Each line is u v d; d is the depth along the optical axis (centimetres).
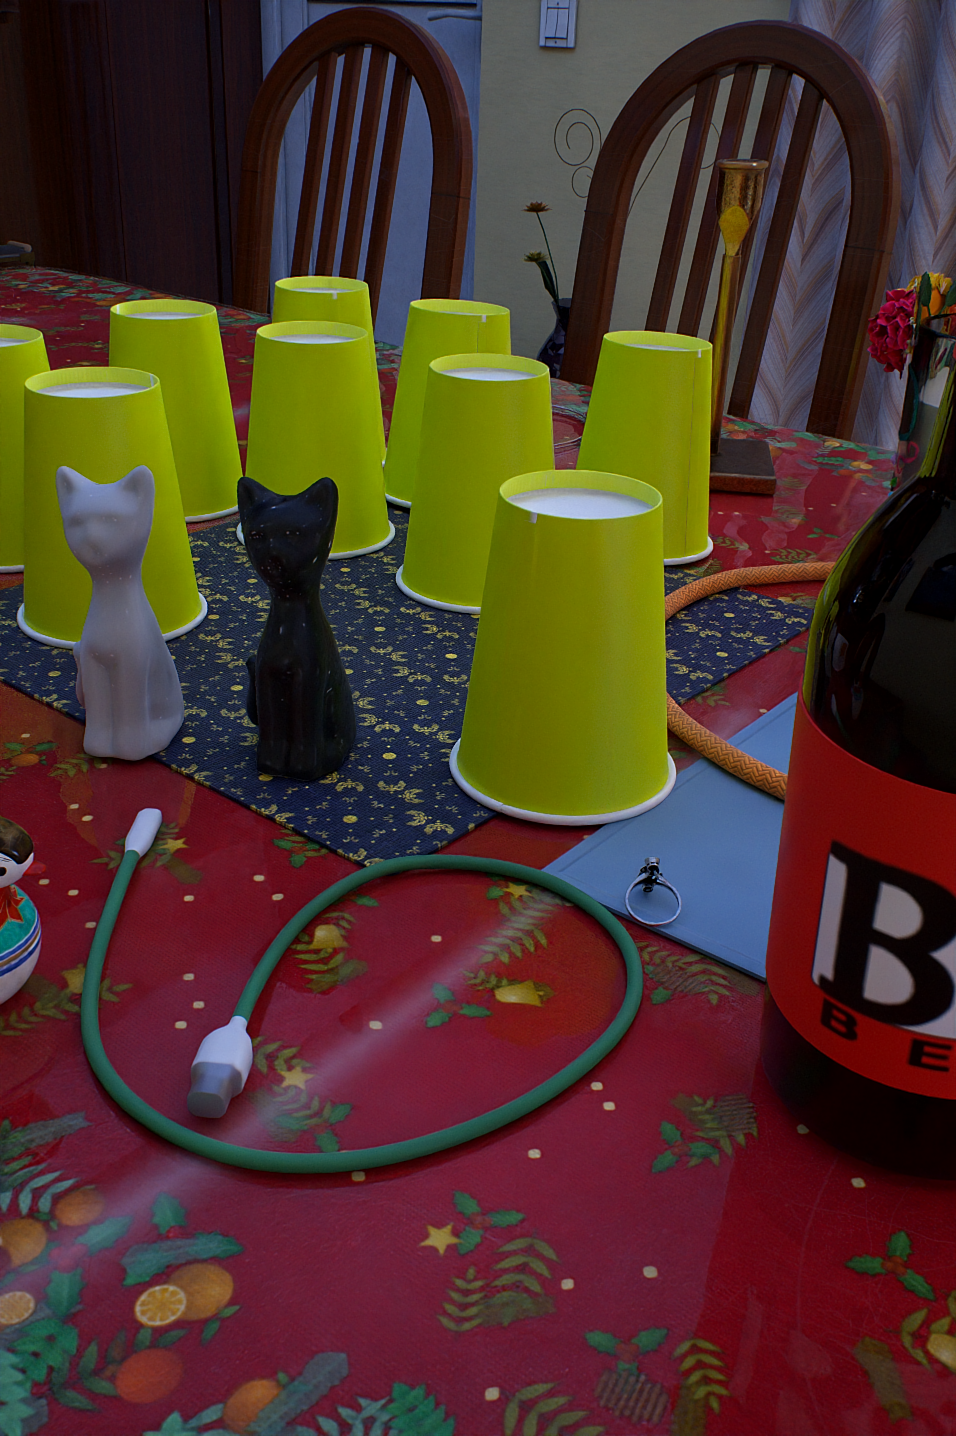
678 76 129.8
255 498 50.4
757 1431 29.3
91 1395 29.4
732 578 72.5
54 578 62.5
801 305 249.6
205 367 78.1
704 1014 41.8
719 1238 34.0
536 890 47.4
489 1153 36.3
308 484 73.5
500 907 46.4
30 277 149.8
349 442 73.4
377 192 151.9
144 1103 36.7
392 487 83.1
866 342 123.2
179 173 324.9
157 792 52.4
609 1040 39.7
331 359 71.5
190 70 318.5
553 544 47.6
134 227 319.7
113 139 308.3
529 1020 41.2
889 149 118.4
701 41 128.0
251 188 161.7
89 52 297.1
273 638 51.4
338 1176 35.4
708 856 49.3
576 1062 38.7
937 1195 35.5
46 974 42.3
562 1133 37.0
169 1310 31.5
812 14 227.0
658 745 52.1
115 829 50.0
